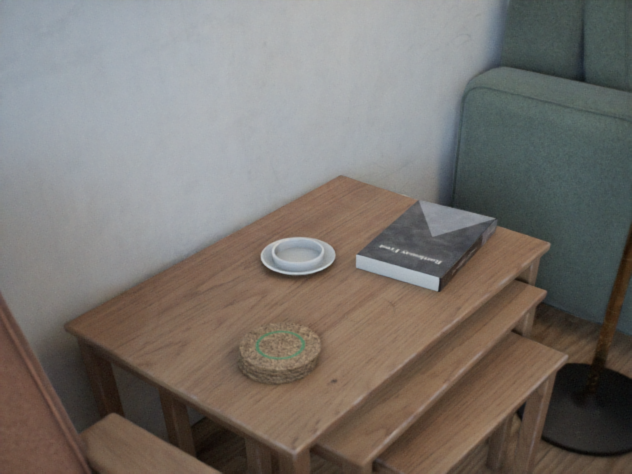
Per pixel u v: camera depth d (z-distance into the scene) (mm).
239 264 1188
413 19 1477
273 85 1264
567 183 1565
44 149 995
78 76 987
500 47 1775
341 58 1365
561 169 1555
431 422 1053
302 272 1148
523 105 1543
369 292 1125
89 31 973
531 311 1217
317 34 1292
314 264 1164
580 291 1686
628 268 1351
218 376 983
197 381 976
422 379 1048
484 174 1675
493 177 1664
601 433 1514
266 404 941
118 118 1061
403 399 1017
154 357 1014
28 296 1072
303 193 1446
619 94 1500
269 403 943
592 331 1800
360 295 1120
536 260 1234
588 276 1654
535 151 1569
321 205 1332
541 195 1614
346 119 1450
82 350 1101
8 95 927
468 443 1021
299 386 966
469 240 1188
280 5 1201
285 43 1244
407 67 1529
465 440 1025
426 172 1759
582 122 1486
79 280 1128
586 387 1551
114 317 1085
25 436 783
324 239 1243
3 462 765
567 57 1590
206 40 1120
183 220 1238
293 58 1273
